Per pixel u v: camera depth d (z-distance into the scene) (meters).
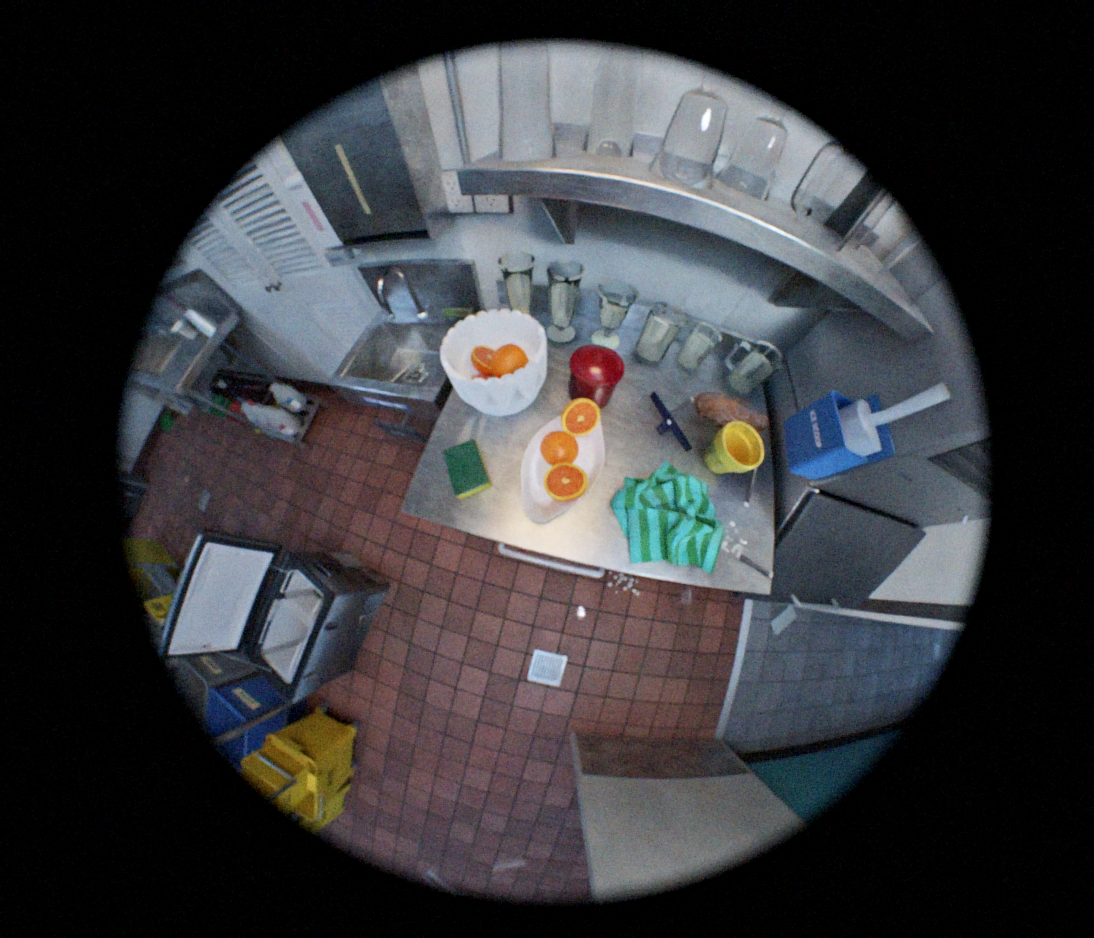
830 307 0.277
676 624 1.187
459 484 0.449
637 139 0.243
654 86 0.165
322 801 0.525
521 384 0.427
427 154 0.278
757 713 0.990
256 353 1.183
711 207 0.183
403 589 1.207
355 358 0.643
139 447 1.246
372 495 1.363
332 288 0.644
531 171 0.191
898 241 0.194
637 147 0.255
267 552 0.758
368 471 1.409
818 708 0.957
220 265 0.498
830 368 0.380
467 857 0.672
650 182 0.182
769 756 0.841
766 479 0.503
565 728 1.004
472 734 0.973
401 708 0.992
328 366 1.206
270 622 0.753
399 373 0.756
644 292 0.542
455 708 1.017
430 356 0.794
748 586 0.429
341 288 0.644
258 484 1.347
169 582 0.871
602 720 1.019
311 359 1.154
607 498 0.482
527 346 0.522
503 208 0.399
